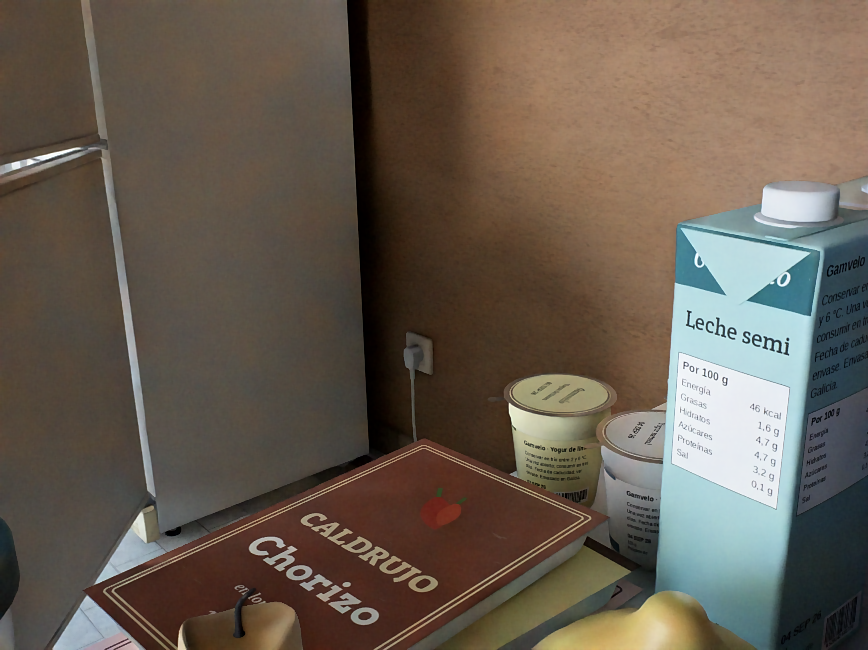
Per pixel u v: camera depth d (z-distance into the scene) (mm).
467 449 1980
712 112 1345
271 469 1973
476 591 355
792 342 321
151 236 1673
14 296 1270
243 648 113
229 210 1765
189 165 1690
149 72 1601
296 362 1952
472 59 1702
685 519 378
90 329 1529
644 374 1555
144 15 1573
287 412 1967
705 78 1342
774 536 344
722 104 1330
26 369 1302
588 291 1610
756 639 362
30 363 1314
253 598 354
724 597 371
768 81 1268
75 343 1469
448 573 367
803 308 315
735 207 1351
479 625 360
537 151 1629
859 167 1199
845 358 333
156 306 1711
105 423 1588
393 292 2060
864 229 330
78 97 1509
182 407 1796
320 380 2006
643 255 1500
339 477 447
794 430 328
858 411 350
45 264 1366
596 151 1527
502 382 1842
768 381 332
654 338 1521
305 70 1805
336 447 2080
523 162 1661
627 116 1463
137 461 1742
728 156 1341
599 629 285
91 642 1561
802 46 1221
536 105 1606
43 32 1411
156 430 1770
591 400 488
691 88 1363
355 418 2097
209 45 1662
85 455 1502
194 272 1746
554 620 371
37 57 1399
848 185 415
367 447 2142
